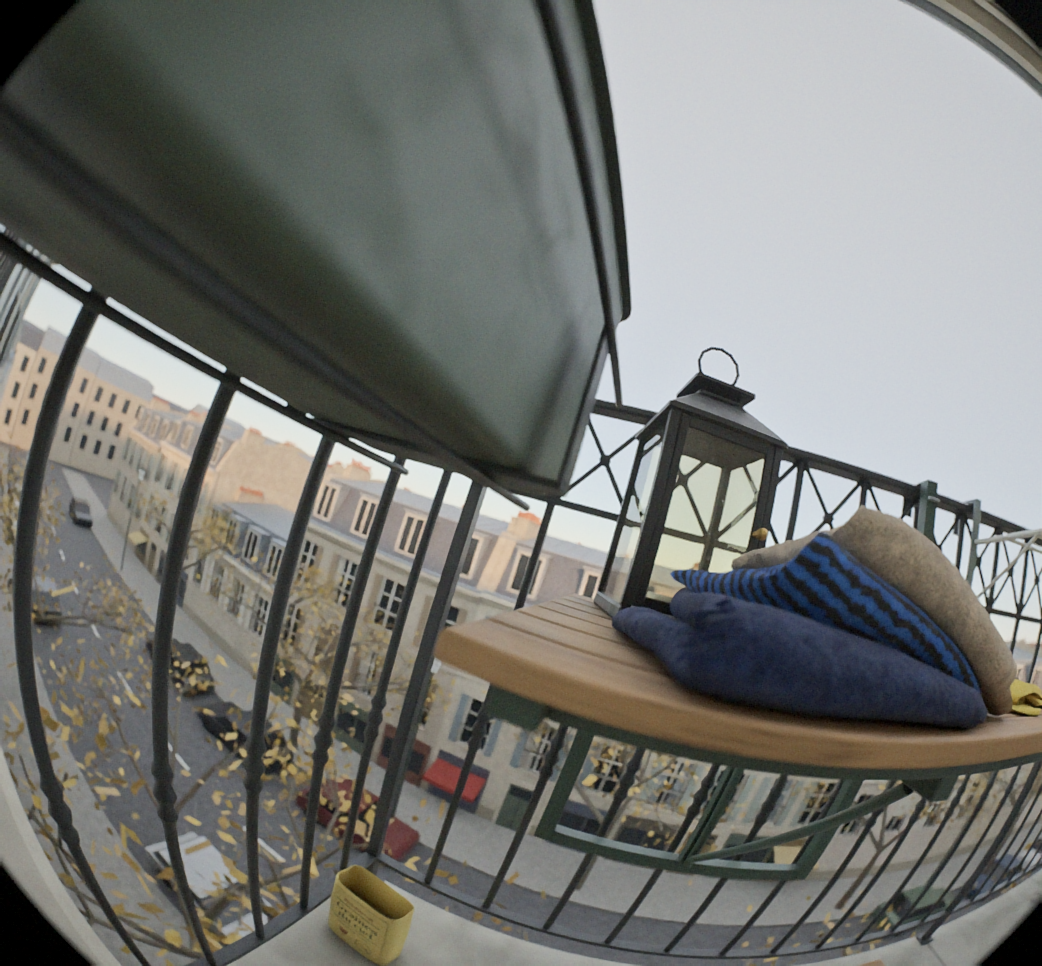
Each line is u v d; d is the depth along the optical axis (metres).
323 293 0.067
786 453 0.515
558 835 0.427
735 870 0.351
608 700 0.126
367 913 0.315
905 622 0.131
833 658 0.121
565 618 0.262
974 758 0.073
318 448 0.304
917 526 0.429
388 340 0.085
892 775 0.106
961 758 0.077
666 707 0.122
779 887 0.342
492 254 0.106
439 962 0.323
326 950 0.265
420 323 0.090
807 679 0.118
